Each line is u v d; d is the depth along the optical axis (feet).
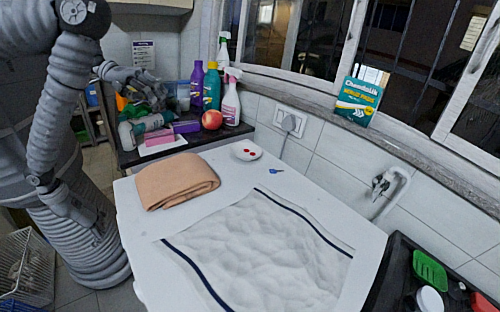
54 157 0.856
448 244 0.831
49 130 0.722
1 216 1.647
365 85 1.173
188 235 0.975
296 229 1.120
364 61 1.450
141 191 1.113
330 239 1.059
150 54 3.187
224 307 0.654
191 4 2.489
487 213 0.587
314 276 0.830
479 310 0.461
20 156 0.866
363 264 0.887
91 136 5.792
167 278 0.726
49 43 0.522
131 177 1.314
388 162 1.185
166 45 3.321
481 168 0.705
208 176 1.286
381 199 1.307
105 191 4.218
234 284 0.765
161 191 1.083
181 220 1.063
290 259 0.922
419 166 0.949
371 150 1.283
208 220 1.099
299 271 0.857
